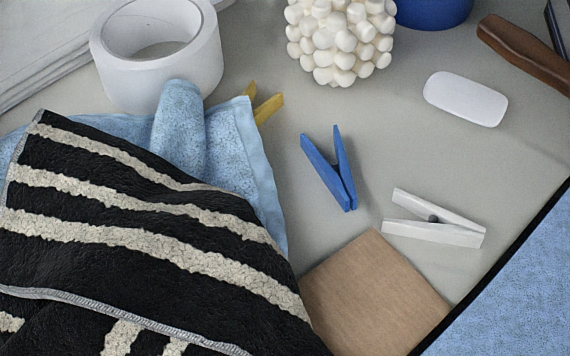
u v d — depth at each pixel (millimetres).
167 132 389
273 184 392
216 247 326
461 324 333
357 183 406
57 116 368
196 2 456
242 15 520
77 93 474
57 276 303
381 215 389
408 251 372
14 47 500
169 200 346
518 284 350
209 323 302
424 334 334
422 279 355
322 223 388
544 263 357
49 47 491
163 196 353
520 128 428
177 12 476
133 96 435
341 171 396
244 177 395
